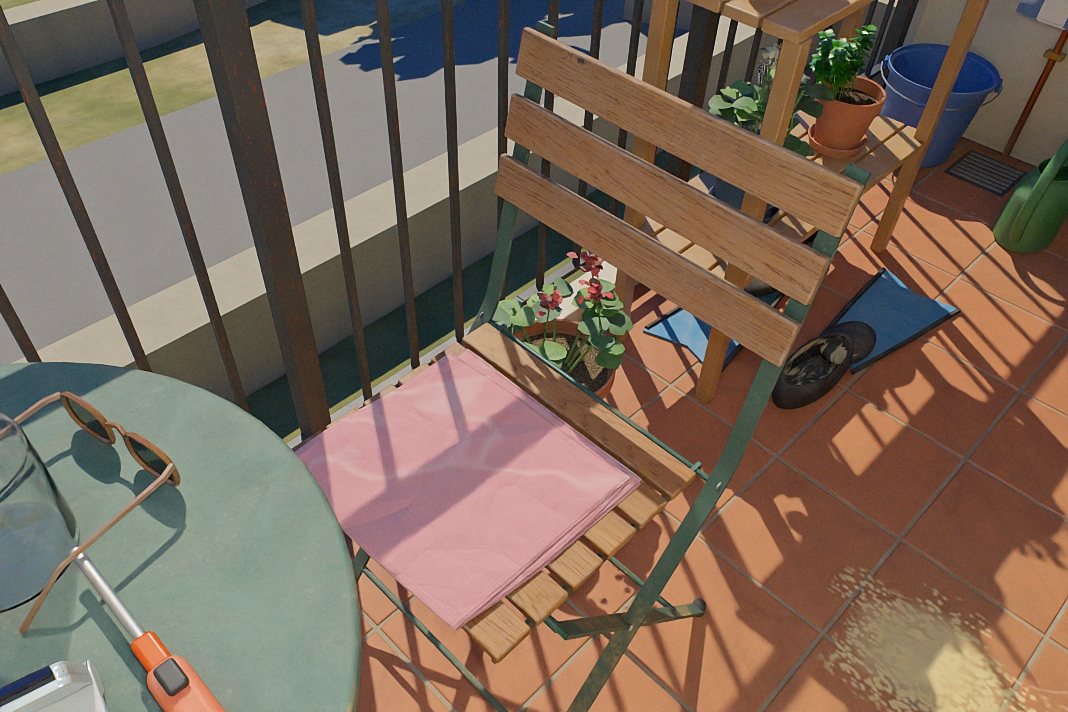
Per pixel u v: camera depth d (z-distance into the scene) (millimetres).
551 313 1496
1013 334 1893
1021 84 2291
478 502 971
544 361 1161
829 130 1781
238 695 573
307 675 584
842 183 794
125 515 629
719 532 1513
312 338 1307
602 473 1005
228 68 977
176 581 630
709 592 1430
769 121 1293
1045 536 1530
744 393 1746
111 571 634
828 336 1785
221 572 636
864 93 1802
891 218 2011
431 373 1110
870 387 1768
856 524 1534
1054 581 1468
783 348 892
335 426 1026
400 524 944
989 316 1932
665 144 909
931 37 2391
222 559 643
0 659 587
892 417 1716
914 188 2281
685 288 952
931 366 1816
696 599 1396
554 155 1018
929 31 2387
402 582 897
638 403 1718
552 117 1002
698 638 1373
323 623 610
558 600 899
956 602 1433
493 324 1209
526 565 917
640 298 1940
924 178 2315
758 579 1450
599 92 946
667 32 1358
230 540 655
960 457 1651
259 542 654
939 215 2195
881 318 1907
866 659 1359
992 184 2294
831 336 1788
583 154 988
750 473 1605
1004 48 2277
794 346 1846
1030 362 1834
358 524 942
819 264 835
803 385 1678
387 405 1061
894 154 1830
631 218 1609
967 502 1575
